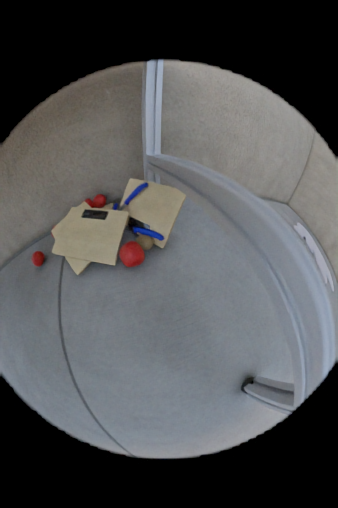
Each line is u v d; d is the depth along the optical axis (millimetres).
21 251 312
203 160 402
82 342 173
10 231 199
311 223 612
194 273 286
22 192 152
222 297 251
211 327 212
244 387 96
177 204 270
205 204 133
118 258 305
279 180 556
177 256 314
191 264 301
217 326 212
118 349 180
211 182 106
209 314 229
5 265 240
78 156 219
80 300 231
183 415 78
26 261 279
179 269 292
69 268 279
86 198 383
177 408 95
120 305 236
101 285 259
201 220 410
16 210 175
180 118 203
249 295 250
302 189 554
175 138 288
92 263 293
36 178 167
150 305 240
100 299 239
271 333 179
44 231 370
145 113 127
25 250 316
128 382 136
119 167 338
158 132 195
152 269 290
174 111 171
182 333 207
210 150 354
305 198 571
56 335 164
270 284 74
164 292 258
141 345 190
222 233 376
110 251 273
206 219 416
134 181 310
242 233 97
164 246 324
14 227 212
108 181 370
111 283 264
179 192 259
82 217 277
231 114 151
